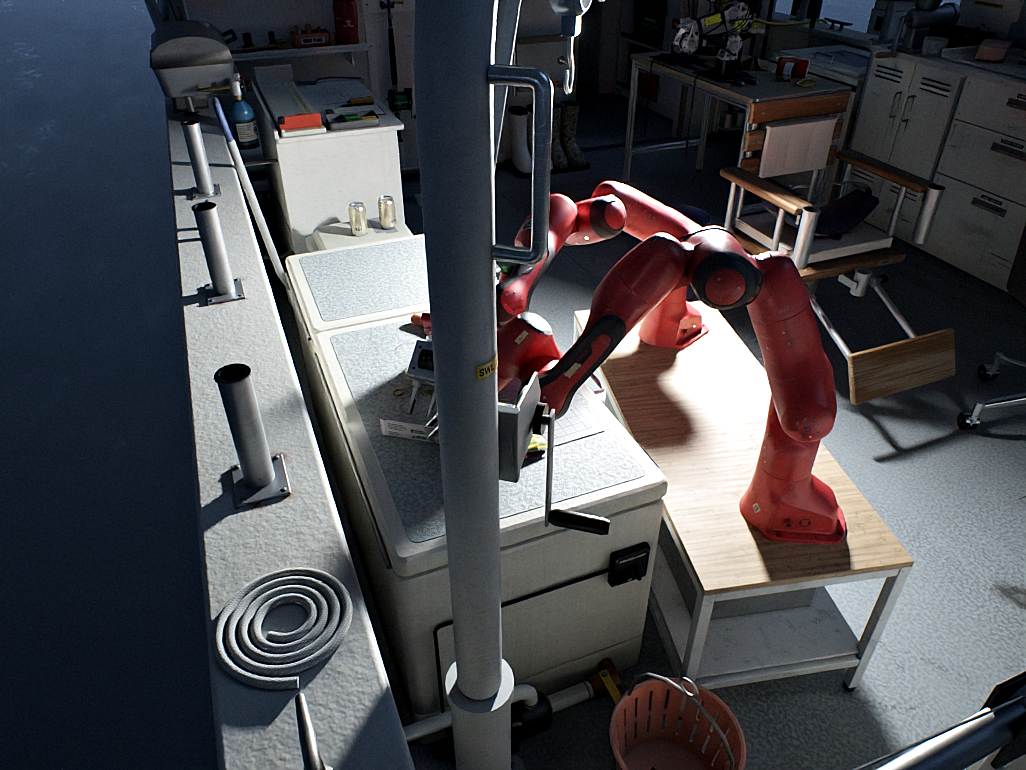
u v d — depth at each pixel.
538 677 1.722
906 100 3.678
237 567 1.131
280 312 3.355
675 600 1.851
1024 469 2.471
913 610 2.004
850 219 2.718
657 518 1.569
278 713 0.935
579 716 1.758
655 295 1.353
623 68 6.417
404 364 1.878
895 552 1.561
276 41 4.008
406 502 1.471
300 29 4.156
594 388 2.862
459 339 0.822
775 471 1.540
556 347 1.476
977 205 3.450
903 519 2.284
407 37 4.394
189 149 2.332
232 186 2.480
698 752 1.662
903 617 1.985
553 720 1.750
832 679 1.834
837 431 2.641
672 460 1.806
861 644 1.718
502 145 4.984
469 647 1.137
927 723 1.737
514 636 1.599
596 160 5.072
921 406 2.761
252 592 1.075
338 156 2.974
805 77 3.806
